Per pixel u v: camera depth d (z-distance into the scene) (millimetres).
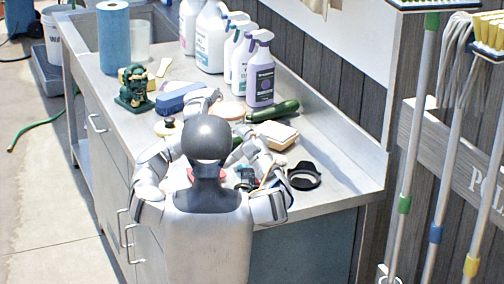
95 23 3474
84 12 3426
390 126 1980
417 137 1694
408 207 1792
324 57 2617
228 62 2642
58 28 3272
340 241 2164
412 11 1494
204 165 1601
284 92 2576
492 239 1905
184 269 1610
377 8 1934
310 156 2223
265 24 3047
